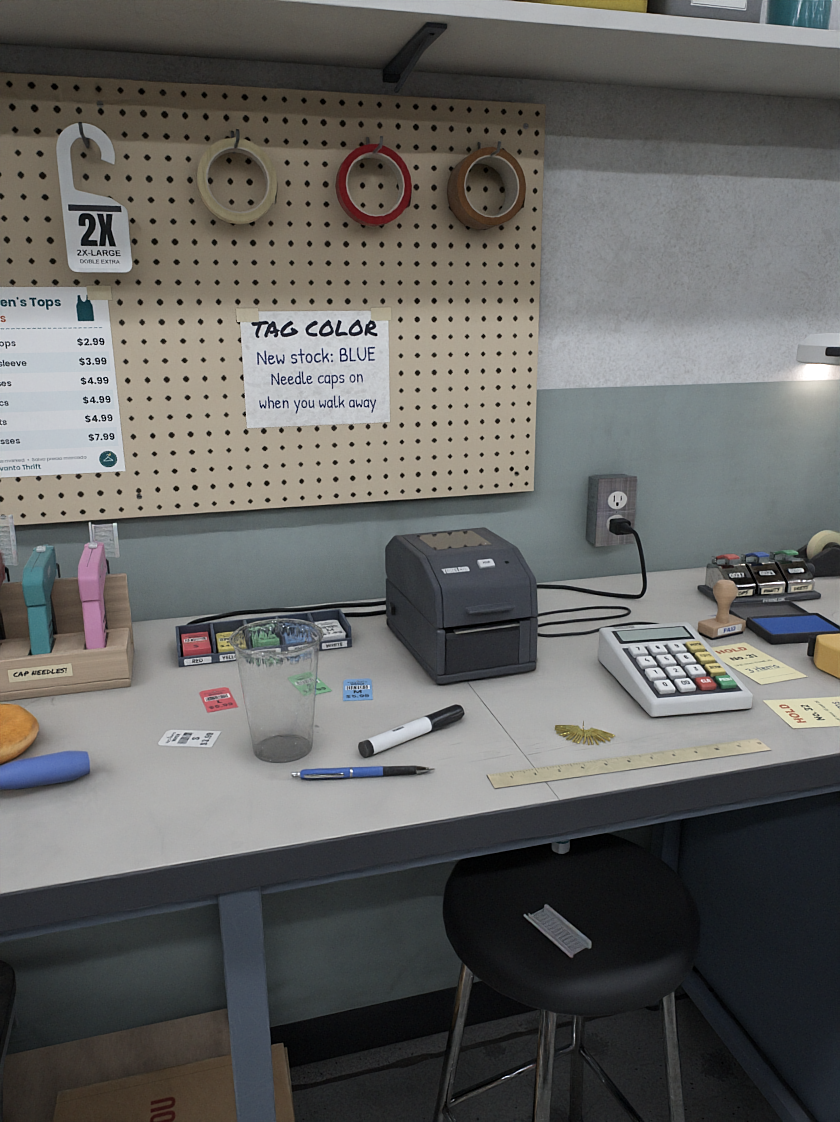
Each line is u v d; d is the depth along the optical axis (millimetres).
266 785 850
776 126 1361
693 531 1522
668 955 1019
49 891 704
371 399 1279
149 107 1100
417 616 1107
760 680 1077
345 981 1581
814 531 1594
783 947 1349
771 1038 1398
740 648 1176
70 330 1144
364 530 1356
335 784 851
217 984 1509
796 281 1445
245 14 952
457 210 1208
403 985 1620
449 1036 1249
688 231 1369
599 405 1407
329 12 946
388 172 1199
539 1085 1041
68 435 1178
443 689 1057
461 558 1085
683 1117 1156
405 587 1146
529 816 815
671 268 1378
